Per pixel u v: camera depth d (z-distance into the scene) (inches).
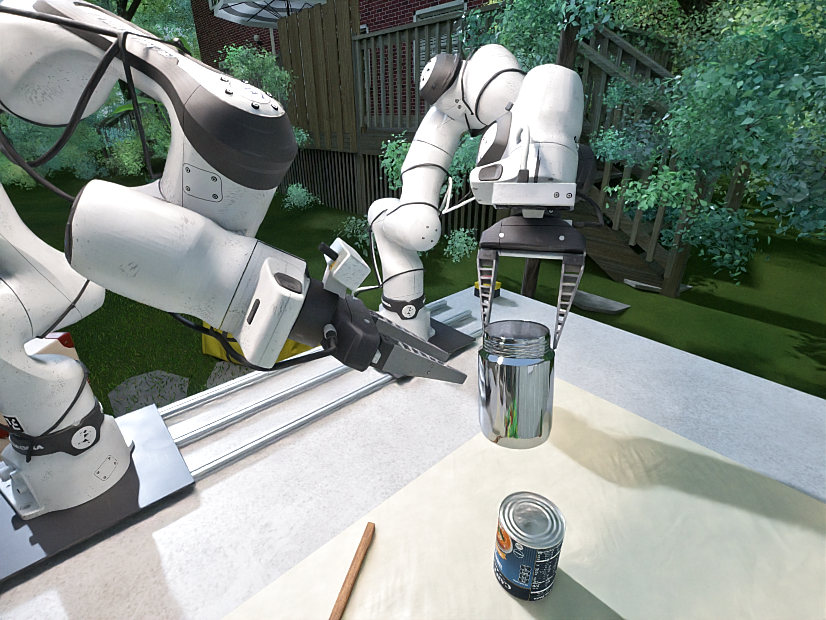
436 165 38.72
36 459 25.71
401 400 38.51
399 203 39.30
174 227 12.66
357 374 42.43
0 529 25.62
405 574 23.90
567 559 24.62
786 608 22.10
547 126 20.10
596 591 22.96
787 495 28.59
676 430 34.57
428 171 38.94
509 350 17.71
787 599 22.50
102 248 11.93
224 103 12.82
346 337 14.36
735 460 31.55
